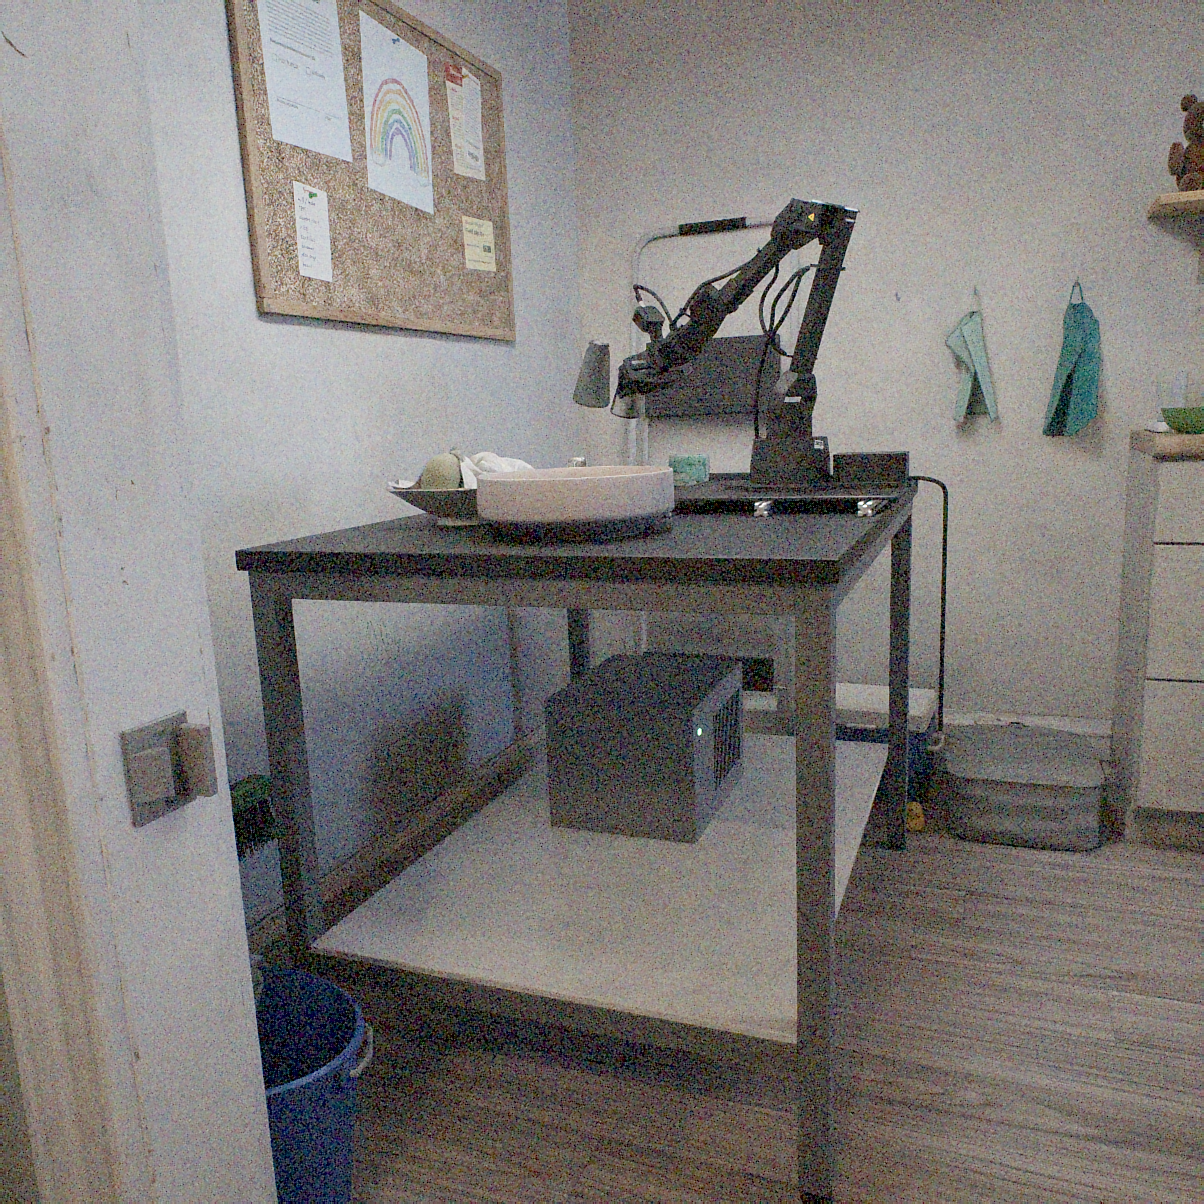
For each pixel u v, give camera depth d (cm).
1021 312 240.2
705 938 142.1
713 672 192.8
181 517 82.9
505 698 246.0
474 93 219.8
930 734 249.6
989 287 241.7
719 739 185.9
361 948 143.3
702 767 175.5
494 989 134.1
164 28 141.3
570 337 275.3
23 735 75.5
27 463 70.2
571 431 278.1
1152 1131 133.3
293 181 165.8
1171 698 204.2
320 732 179.1
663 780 173.1
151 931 81.3
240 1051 91.5
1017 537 250.1
